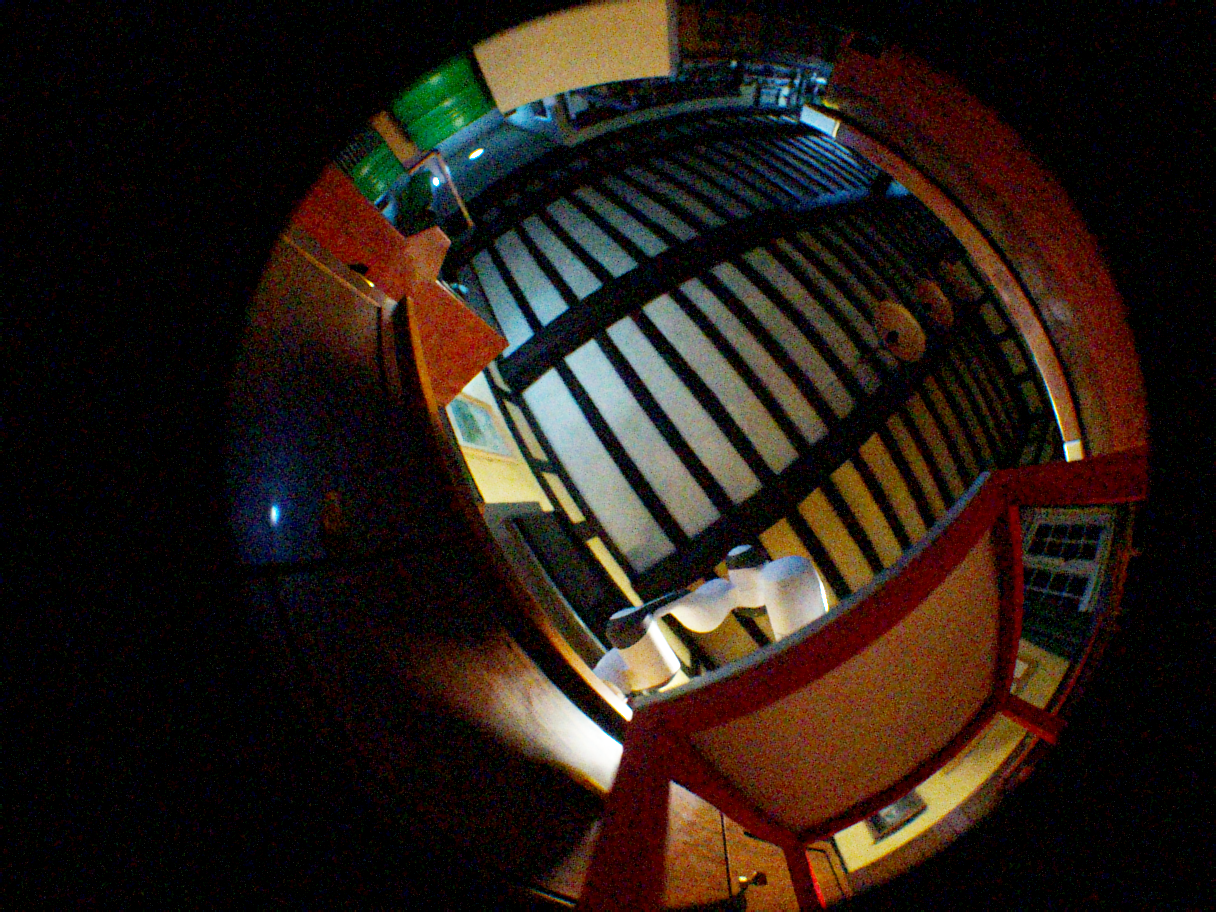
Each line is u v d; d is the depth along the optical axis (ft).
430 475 0.918
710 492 7.803
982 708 0.487
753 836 0.584
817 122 1.066
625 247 8.597
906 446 8.015
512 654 0.761
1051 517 4.082
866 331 8.392
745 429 8.074
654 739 0.413
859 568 7.672
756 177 9.225
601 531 7.395
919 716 0.516
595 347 8.331
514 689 0.644
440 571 0.709
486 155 8.661
